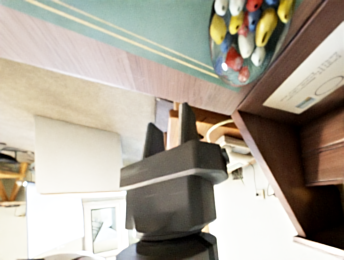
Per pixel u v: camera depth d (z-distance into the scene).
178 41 0.113
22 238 1.917
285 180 0.259
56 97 0.843
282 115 0.244
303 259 0.504
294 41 0.121
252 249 0.803
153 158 0.087
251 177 0.763
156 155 0.086
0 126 1.075
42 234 1.397
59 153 1.047
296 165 0.281
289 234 0.554
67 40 0.107
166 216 0.076
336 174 0.235
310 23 0.109
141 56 0.123
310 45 0.126
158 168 0.083
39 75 0.695
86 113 1.015
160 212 0.080
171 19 0.099
